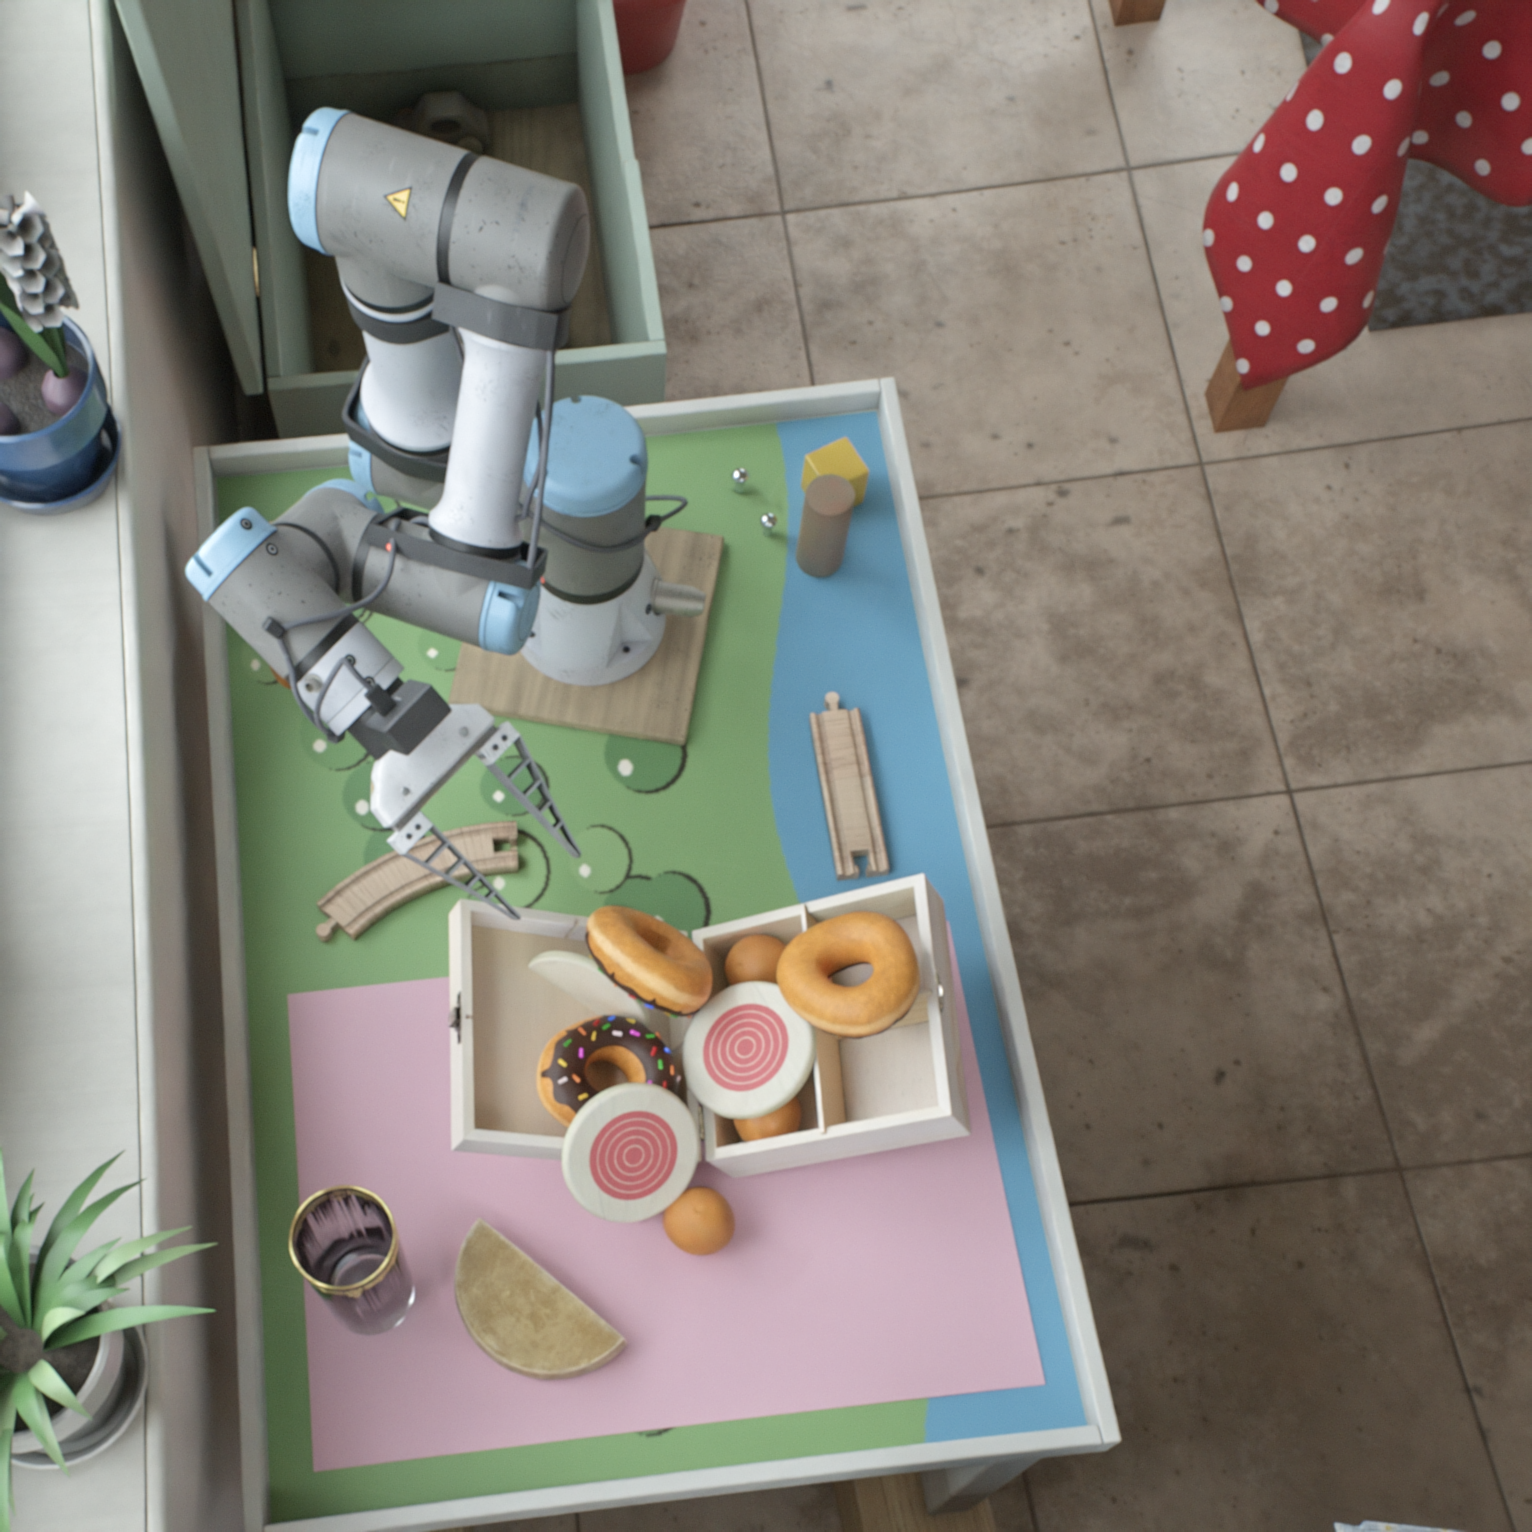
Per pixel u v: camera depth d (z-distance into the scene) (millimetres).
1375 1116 1958
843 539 1479
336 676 1165
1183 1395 1853
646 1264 1306
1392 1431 1841
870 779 1435
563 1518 1812
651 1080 1278
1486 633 2169
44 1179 1156
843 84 2478
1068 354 2321
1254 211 1856
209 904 1529
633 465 1293
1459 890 2052
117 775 1260
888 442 1550
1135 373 2309
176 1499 1168
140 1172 1161
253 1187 1331
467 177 1088
